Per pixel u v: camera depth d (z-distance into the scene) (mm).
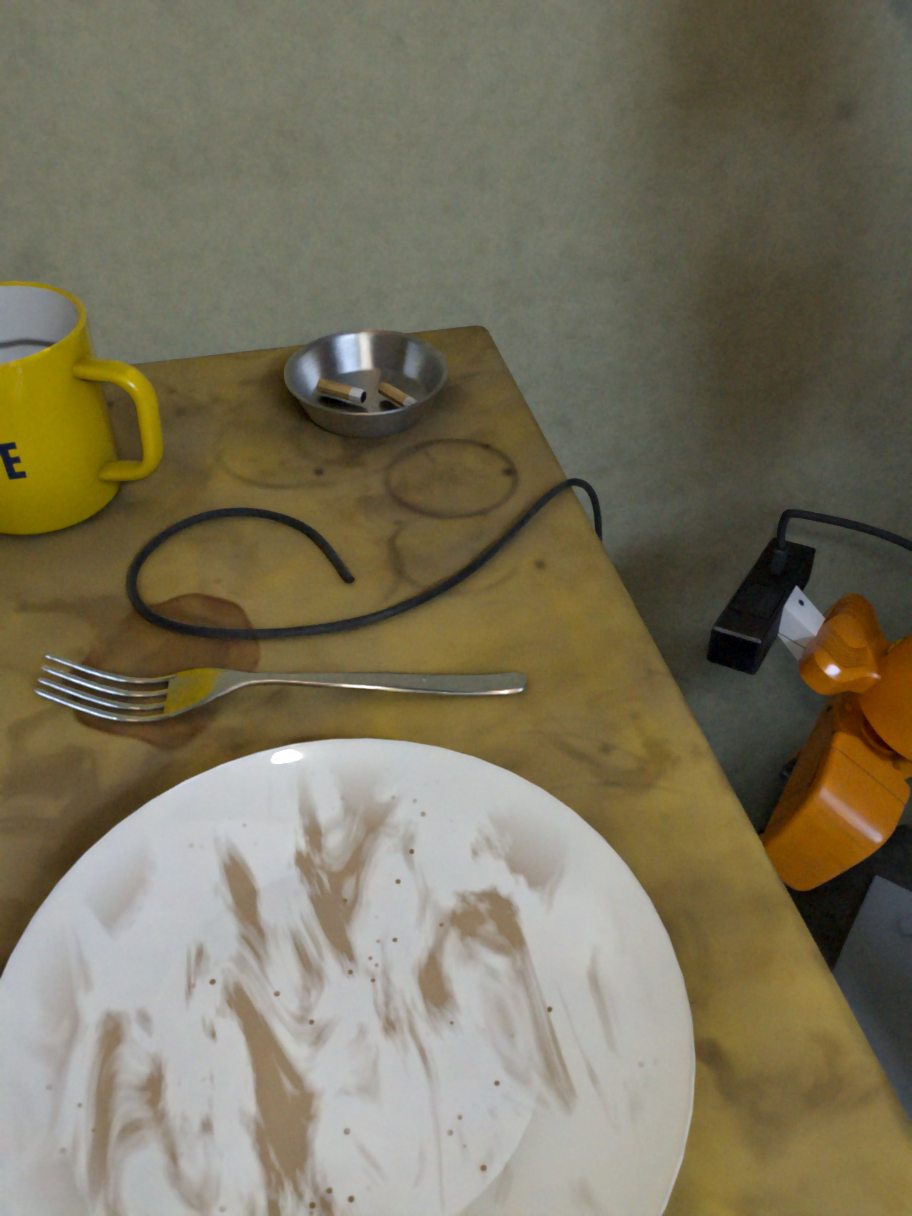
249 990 347
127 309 640
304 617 480
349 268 655
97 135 572
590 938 350
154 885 364
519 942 358
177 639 469
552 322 714
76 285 623
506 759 422
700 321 741
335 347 621
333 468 562
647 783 414
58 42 539
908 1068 1060
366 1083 326
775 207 696
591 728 434
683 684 1006
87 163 580
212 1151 311
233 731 432
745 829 400
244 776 390
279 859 379
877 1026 1091
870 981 1126
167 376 627
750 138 660
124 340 652
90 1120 310
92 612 482
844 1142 318
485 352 650
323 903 371
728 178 675
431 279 673
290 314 666
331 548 508
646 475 823
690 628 954
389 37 574
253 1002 344
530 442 581
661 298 721
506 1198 299
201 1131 315
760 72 634
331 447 576
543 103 616
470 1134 315
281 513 527
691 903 376
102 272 621
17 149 568
